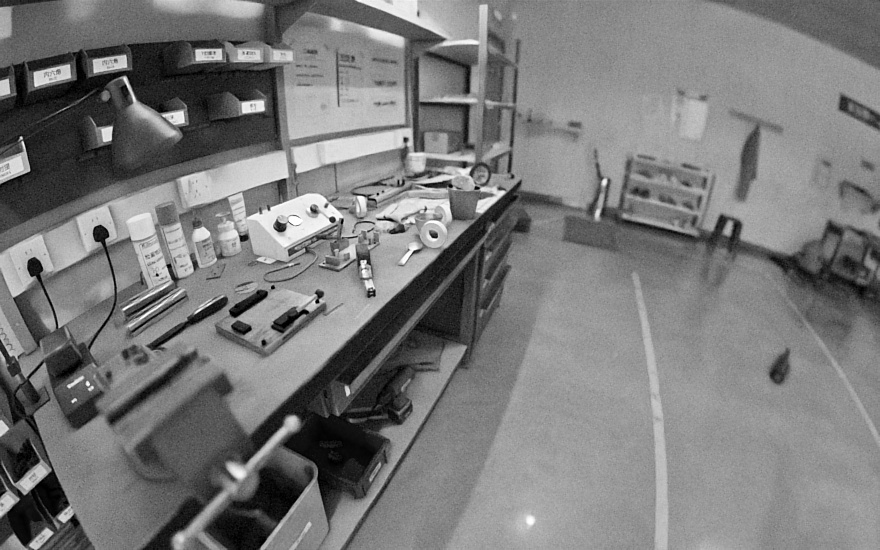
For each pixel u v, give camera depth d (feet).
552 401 4.916
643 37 9.681
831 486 2.591
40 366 1.473
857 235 7.169
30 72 0.911
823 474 2.822
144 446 0.734
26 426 1.473
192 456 0.838
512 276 8.406
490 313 6.217
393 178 5.688
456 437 4.403
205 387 0.929
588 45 10.829
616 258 9.576
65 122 1.514
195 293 2.349
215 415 0.936
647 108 11.014
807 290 8.182
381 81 5.117
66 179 1.672
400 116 5.955
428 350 5.276
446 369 4.911
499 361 5.729
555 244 10.332
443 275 3.141
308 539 2.424
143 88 2.019
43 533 1.276
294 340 1.902
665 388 4.984
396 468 3.980
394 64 5.289
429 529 3.292
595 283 8.169
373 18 3.770
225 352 1.781
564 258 9.430
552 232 11.276
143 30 1.848
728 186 10.761
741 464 3.478
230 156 3.230
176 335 1.891
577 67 11.484
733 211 11.074
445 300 5.367
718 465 3.564
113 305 2.070
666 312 7.013
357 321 2.077
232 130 3.022
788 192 9.366
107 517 0.848
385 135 5.461
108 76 1.480
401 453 3.684
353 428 3.569
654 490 3.454
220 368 0.987
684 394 4.821
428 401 4.381
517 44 7.449
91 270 2.135
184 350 1.049
